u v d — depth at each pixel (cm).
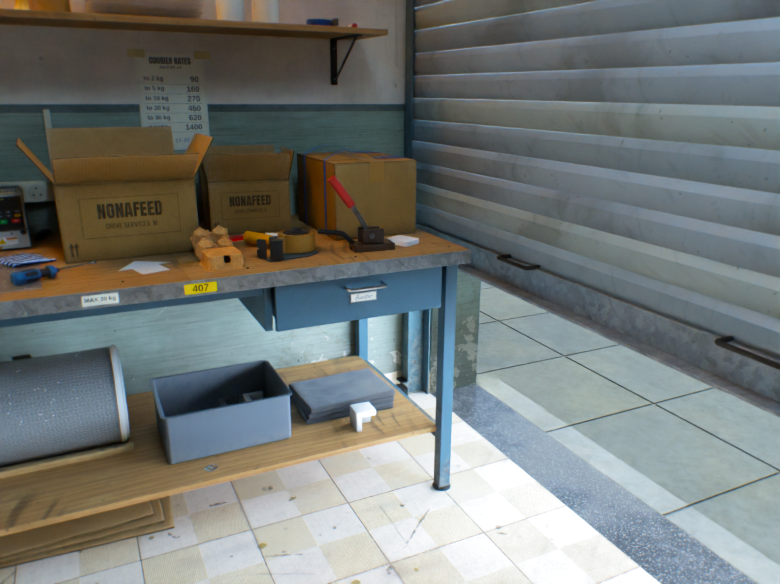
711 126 130.3
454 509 202.1
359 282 176.1
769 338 124.8
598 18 153.7
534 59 176.1
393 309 183.1
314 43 225.2
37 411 174.3
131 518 192.6
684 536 190.6
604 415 262.0
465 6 202.3
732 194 128.7
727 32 124.8
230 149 215.1
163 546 184.6
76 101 198.7
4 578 172.1
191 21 183.1
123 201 170.0
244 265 165.7
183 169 171.2
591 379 294.7
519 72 184.8
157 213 174.7
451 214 228.1
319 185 203.8
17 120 193.4
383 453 233.0
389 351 273.2
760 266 125.0
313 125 232.9
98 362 185.1
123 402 183.4
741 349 124.8
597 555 182.5
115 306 152.3
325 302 173.3
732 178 127.8
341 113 236.2
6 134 193.1
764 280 125.0
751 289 126.9
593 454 233.6
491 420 257.1
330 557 180.8
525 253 190.5
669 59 137.8
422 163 242.4
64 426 177.9
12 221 179.3
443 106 221.4
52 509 164.9
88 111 200.8
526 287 191.6
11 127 193.2
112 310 152.2
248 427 192.0
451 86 215.3
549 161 177.8
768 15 118.1
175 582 171.2
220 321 237.5
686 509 203.1
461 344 280.0
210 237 176.3
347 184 193.4
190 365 237.0
